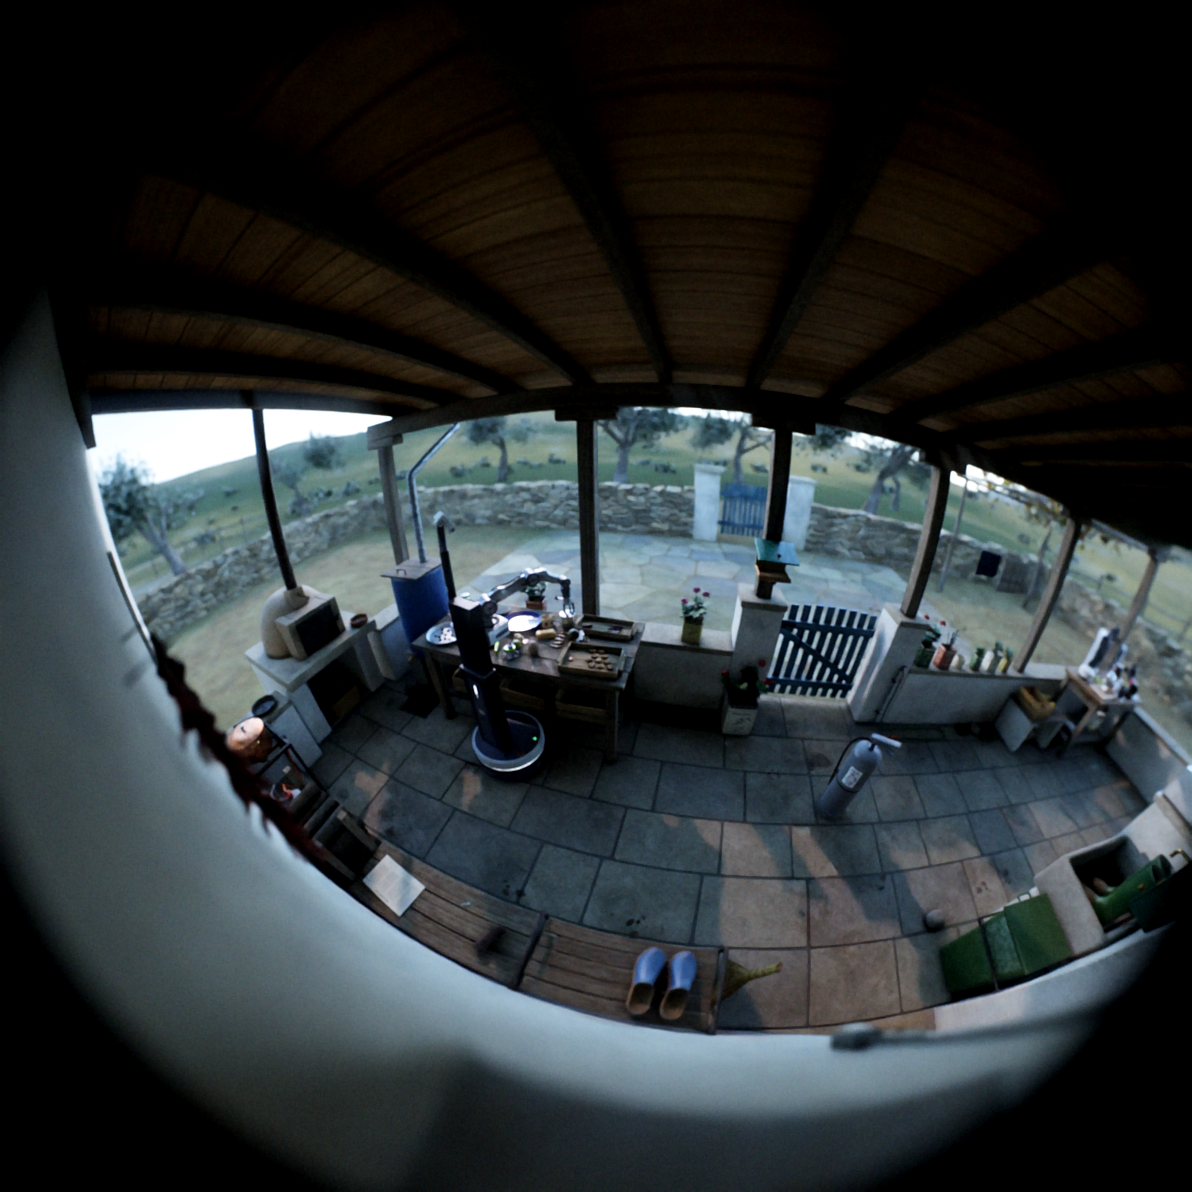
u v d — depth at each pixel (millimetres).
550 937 885
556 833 1849
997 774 1461
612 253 649
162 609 3368
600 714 2409
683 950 817
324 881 702
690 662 2650
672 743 2508
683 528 7301
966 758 1739
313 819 1092
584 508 2435
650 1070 148
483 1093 79
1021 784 1257
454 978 422
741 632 2421
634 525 7595
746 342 1318
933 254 322
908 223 277
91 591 159
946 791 1562
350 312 843
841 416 1642
